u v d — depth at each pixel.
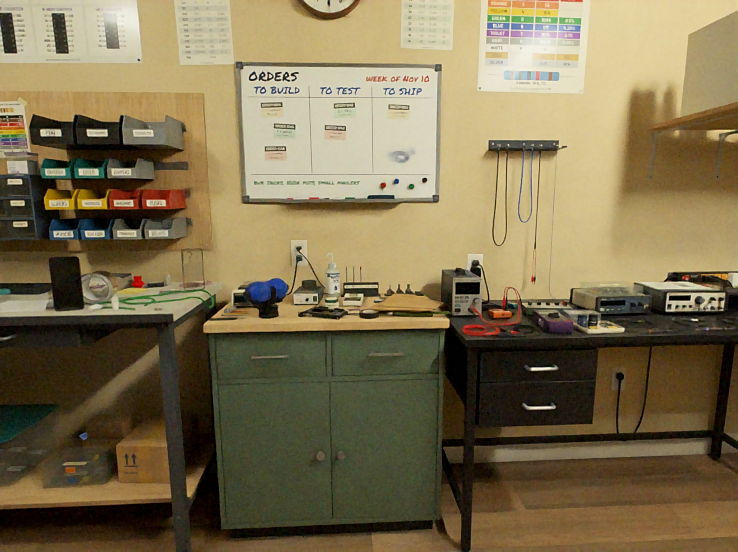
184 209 1.862
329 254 1.939
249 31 1.778
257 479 1.572
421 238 1.951
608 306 1.683
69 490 1.603
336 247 1.936
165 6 1.746
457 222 1.949
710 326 1.543
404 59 1.828
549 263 2.002
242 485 1.573
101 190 1.820
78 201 1.667
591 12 1.840
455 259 1.975
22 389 1.958
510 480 1.986
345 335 1.508
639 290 1.848
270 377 1.522
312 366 1.519
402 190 1.903
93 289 1.608
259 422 1.539
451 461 2.117
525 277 2.006
